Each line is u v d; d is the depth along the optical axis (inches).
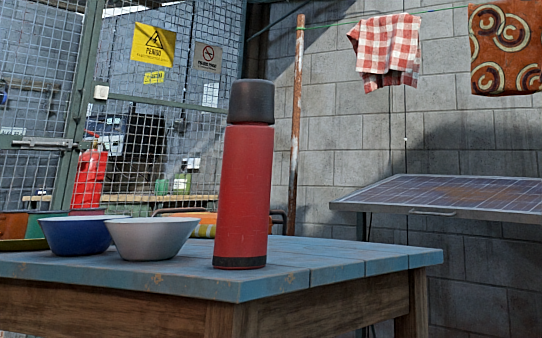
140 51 140.18
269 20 172.59
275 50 168.42
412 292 46.70
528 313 117.48
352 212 142.50
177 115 177.43
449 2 142.21
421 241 131.77
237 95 37.10
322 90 156.02
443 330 125.11
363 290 41.93
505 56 97.21
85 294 38.33
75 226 41.12
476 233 125.89
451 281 126.41
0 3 194.01
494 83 97.13
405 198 106.43
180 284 32.56
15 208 189.92
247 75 166.58
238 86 37.28
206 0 183.57
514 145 125.91
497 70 97.41
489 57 98.66
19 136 115.78
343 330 39.51
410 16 109.46
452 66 137.68
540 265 118.18
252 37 167.60
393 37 109.01
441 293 126.96
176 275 32.89
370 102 147.17
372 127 145.13
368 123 146.01
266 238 35.60
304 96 158.74
